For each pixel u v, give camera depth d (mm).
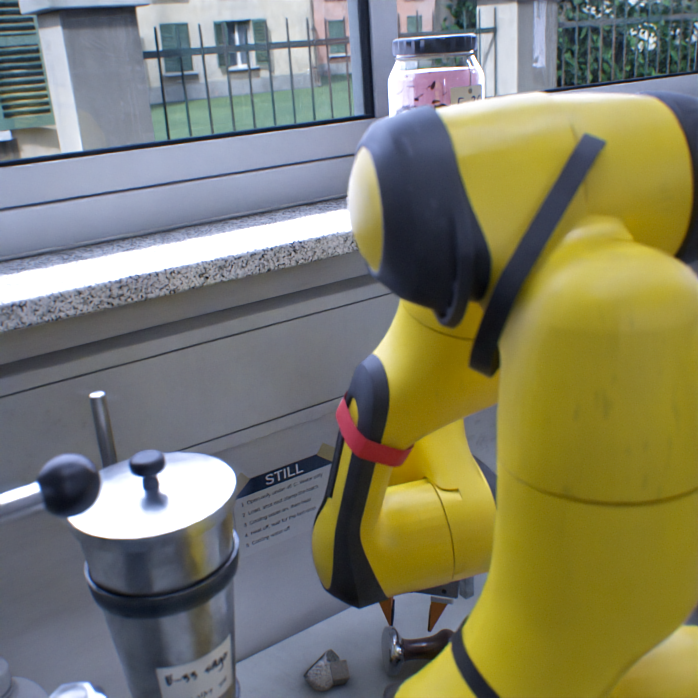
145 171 913
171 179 932
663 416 378
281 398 975
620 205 429
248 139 972
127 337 879
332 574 716
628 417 377
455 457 762
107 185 894
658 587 407
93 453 860
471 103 447
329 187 1046
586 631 417
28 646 922
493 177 416
